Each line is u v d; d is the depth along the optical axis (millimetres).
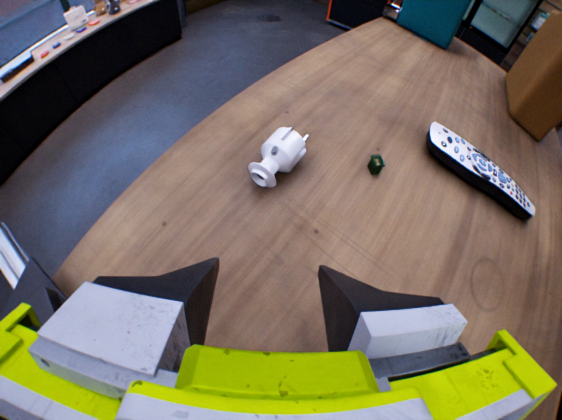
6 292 865
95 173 1278
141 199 232
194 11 2354
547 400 149
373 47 406
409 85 357
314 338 191
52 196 1180
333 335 94
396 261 225
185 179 245
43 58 1053
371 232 236
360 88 333
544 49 279
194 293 80
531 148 347
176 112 1520
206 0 2350
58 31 1244
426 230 241
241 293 203
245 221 231
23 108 1063
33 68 997
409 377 59
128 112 1513
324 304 115
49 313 126
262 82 320
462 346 65
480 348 186
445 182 272
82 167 1290
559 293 214
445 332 65
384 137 292
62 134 1409
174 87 1641
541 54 289
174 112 1519
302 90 318
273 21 2253
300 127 286
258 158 262
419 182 267
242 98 302
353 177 261
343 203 247
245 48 1926
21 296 138
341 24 2222
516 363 52
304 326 195
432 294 212
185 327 69
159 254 210
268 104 300
